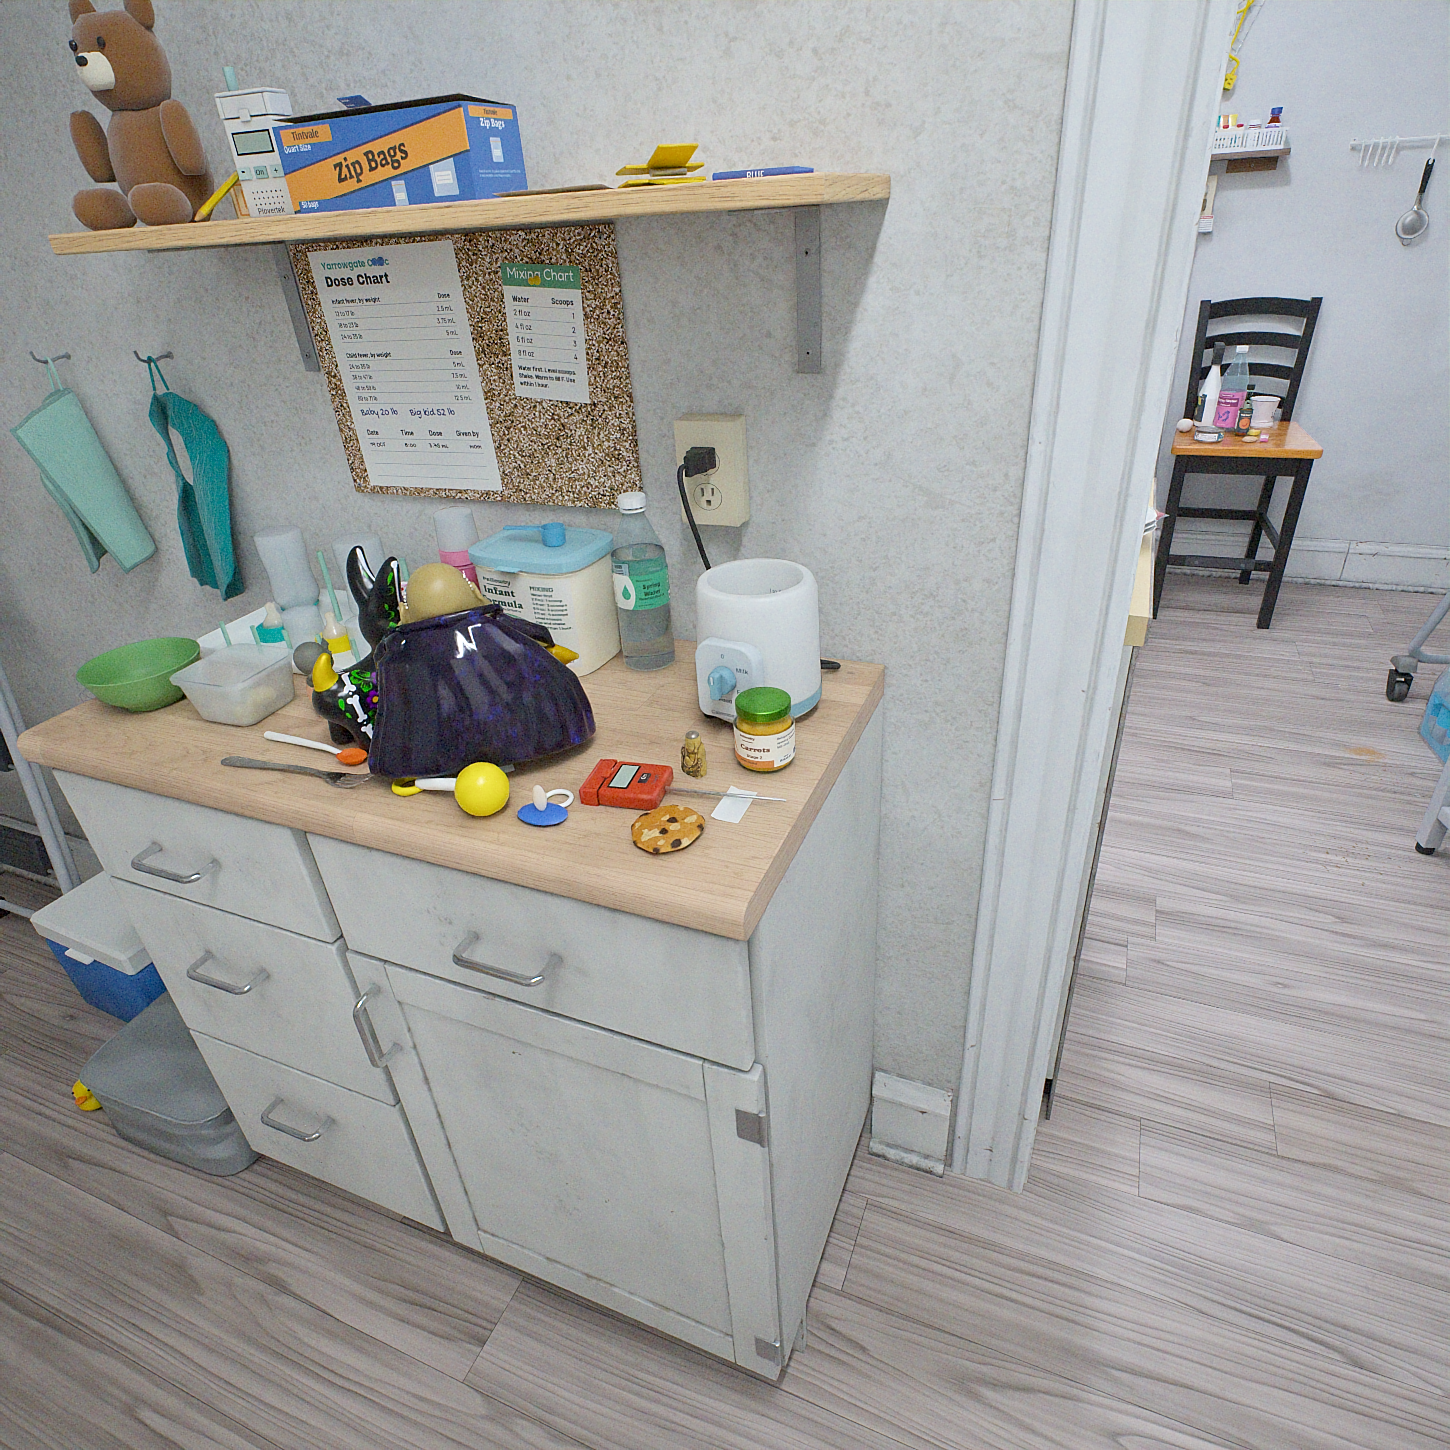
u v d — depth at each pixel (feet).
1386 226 9.237
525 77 2.900
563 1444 3.729
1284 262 9.697
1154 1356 3.882
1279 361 10.143
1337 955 5.802
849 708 3.136
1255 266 9.810
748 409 3.155
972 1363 3.900
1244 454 9.218
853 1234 4.417
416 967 3.094
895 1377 3.871
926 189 2.621
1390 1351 3.846
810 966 3.018
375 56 3.055
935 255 2.696
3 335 4.448
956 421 2.905
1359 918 6.076
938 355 2.829
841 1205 4.549
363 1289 4.325
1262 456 9.170
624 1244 3.546
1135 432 2.667
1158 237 2.412
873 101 2.566
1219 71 2.208
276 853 3.083
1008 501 2.965
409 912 2.941
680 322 3.097
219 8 3.186
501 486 3.683
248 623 4.074
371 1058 3.291
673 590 3.650
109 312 4.100
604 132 2.889
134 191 2.975
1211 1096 4.965
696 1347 4.019
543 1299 4.236
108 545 4.539
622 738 3.047
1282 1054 5.175
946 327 2.781
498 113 2.699
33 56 3.585
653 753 2.950
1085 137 2.375
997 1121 4.375
